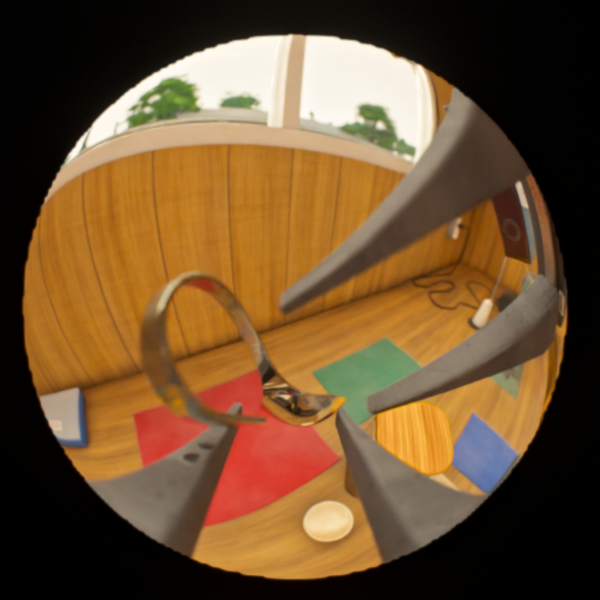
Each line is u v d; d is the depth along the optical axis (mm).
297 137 393
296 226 503
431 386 74
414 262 926
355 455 61
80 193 212
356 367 503
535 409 300
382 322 662
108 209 266
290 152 397
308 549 179
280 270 544
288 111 352
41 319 232
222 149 327
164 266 381
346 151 471
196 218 372
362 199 569
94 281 305
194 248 399
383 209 50
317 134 410
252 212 428
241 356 513
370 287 810
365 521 219
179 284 50
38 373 231
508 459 218
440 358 80
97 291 316
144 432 314
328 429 370
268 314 595
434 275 1029
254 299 544
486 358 64
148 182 288
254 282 519
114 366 402
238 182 379
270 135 364
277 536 200
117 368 409
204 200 363
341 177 495
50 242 202
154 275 377
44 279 217
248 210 421
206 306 478
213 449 53
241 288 508
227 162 346
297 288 61
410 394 78
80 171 190
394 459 50
